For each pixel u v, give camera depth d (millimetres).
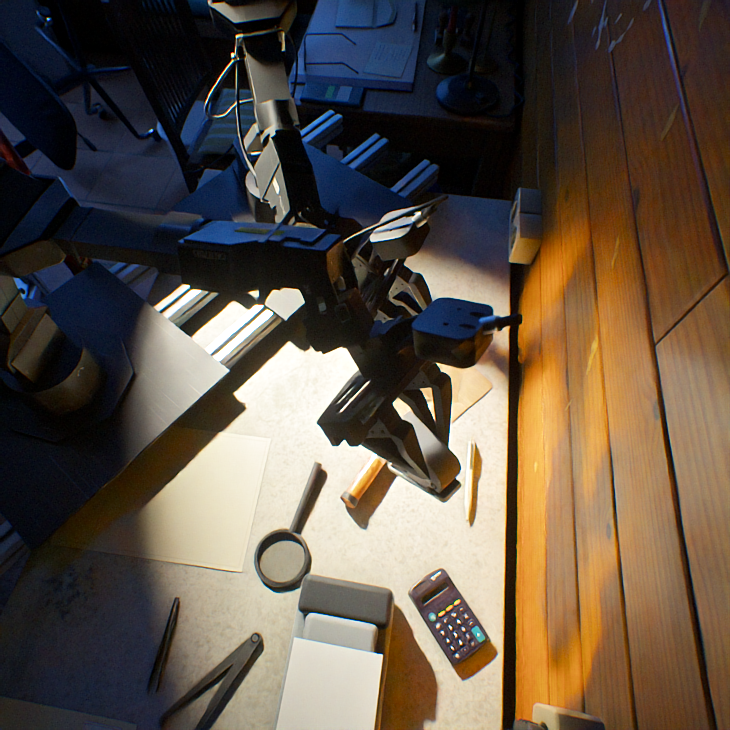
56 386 718
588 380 554
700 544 327
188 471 783
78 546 730
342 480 773
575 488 547
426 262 983
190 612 686
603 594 449
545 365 723
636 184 502
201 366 822
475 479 770
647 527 392
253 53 558
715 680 298
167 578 708
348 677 583
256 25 561
